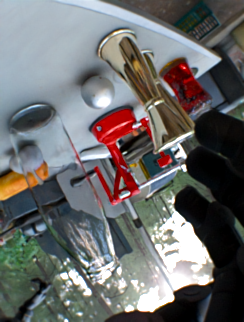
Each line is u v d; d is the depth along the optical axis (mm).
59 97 243
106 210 693
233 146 58
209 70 1221
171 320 56
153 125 176
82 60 195
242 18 894
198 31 1464
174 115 170
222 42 1139
